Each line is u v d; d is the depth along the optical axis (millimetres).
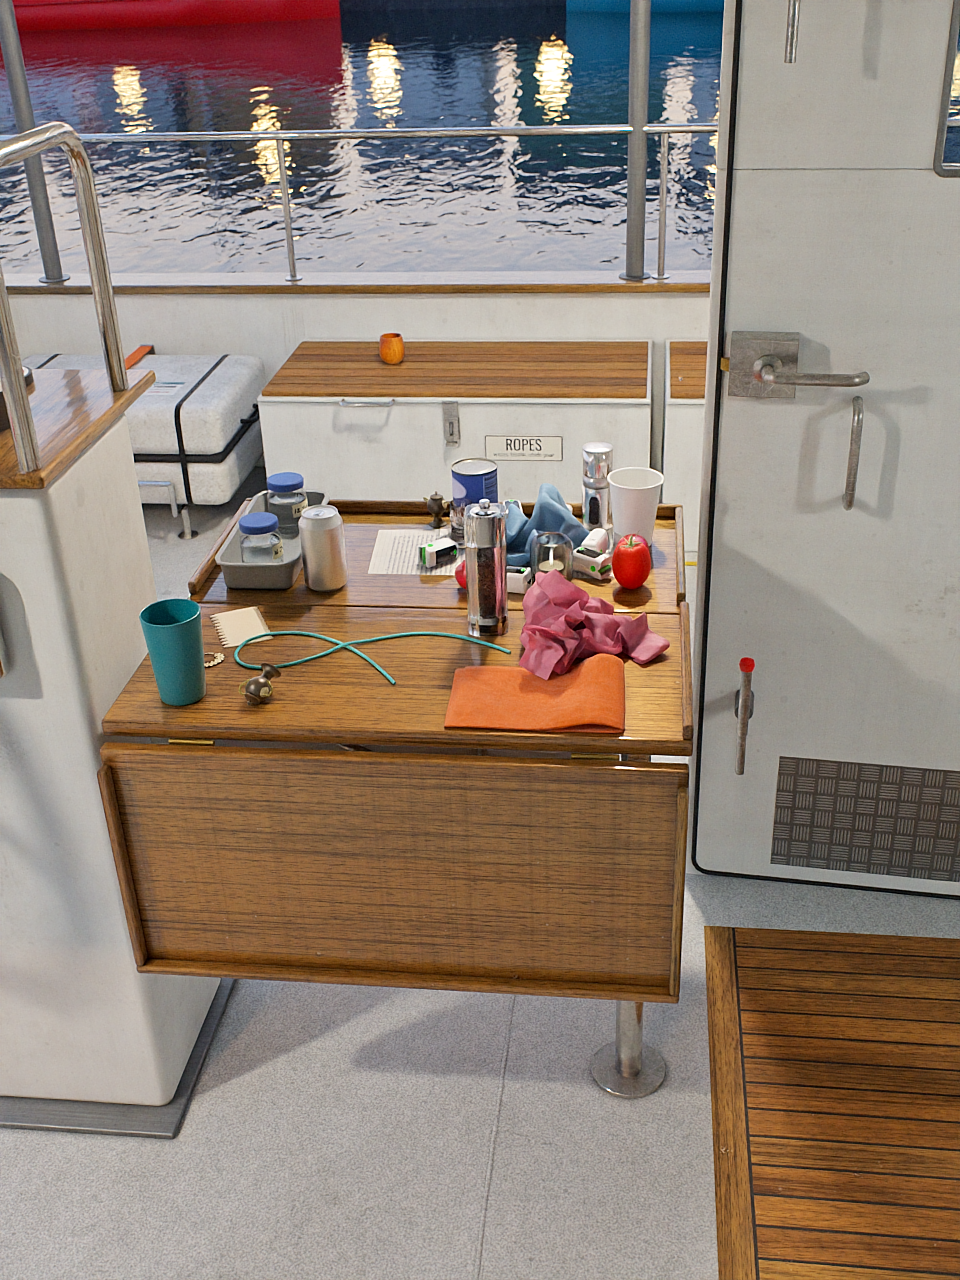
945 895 2475
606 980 1824
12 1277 1879
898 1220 1910
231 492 3986
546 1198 1962
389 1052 2222
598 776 1666
